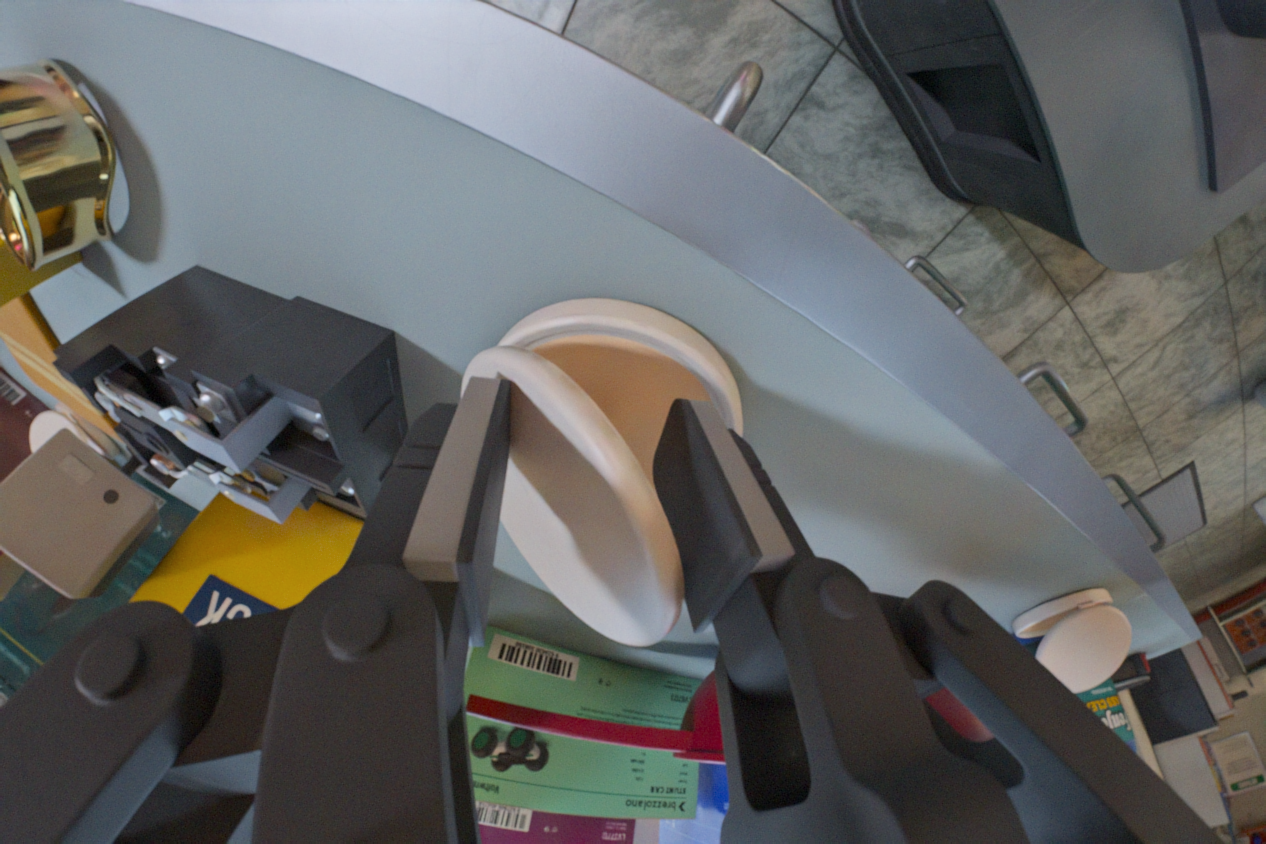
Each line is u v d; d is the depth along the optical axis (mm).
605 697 321
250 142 59
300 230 74
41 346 115
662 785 288
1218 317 478
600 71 52
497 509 56
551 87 54
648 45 413
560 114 57
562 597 89
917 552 145
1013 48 176
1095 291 525
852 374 87
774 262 71
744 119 464
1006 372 80
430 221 72
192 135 57
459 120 58
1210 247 403
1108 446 774
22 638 112
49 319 107
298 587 144
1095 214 231
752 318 81
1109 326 562
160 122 53
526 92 55
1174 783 897
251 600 129
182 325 68
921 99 351
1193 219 202
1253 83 109
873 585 170
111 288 90
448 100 56
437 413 54
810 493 121
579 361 85
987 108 281
